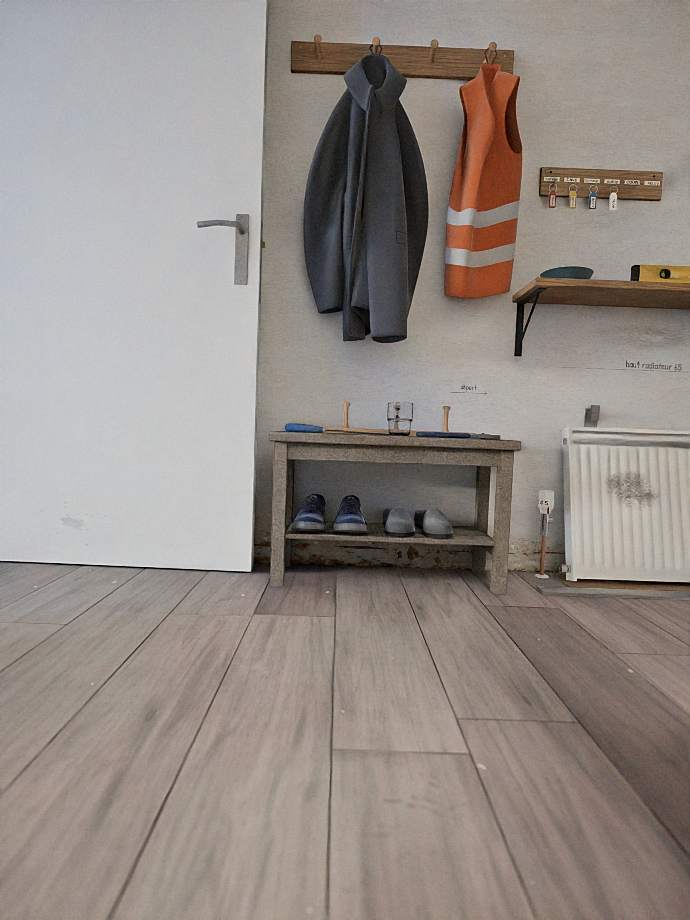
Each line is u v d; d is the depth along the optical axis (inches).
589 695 38.53
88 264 65.31
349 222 65.69
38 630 46.63
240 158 64.06
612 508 68.58
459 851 23.69
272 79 69.53
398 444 60.51
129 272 65.21
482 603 58.84
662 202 70.66
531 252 70.95
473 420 72.18
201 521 66.67
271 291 71.08
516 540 73.14
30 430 66.67
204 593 58.53
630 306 70.82
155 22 63.48
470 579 68.15
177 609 53.18
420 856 23.33
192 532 66.78
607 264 71.08
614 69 69.66
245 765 29.14
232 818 25.17
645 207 70.68
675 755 31.55
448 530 62.18
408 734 32.71
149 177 64.51
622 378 71.95
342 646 45.61
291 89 69.62
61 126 64.48
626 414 72.23
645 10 69.26
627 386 72.02
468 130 67.03
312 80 69.56
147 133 64.22
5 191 65.11
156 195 64.60
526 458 72.51
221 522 66.60
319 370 71.70
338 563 73.09
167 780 27.68
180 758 29.54
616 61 69.61
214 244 64.72
